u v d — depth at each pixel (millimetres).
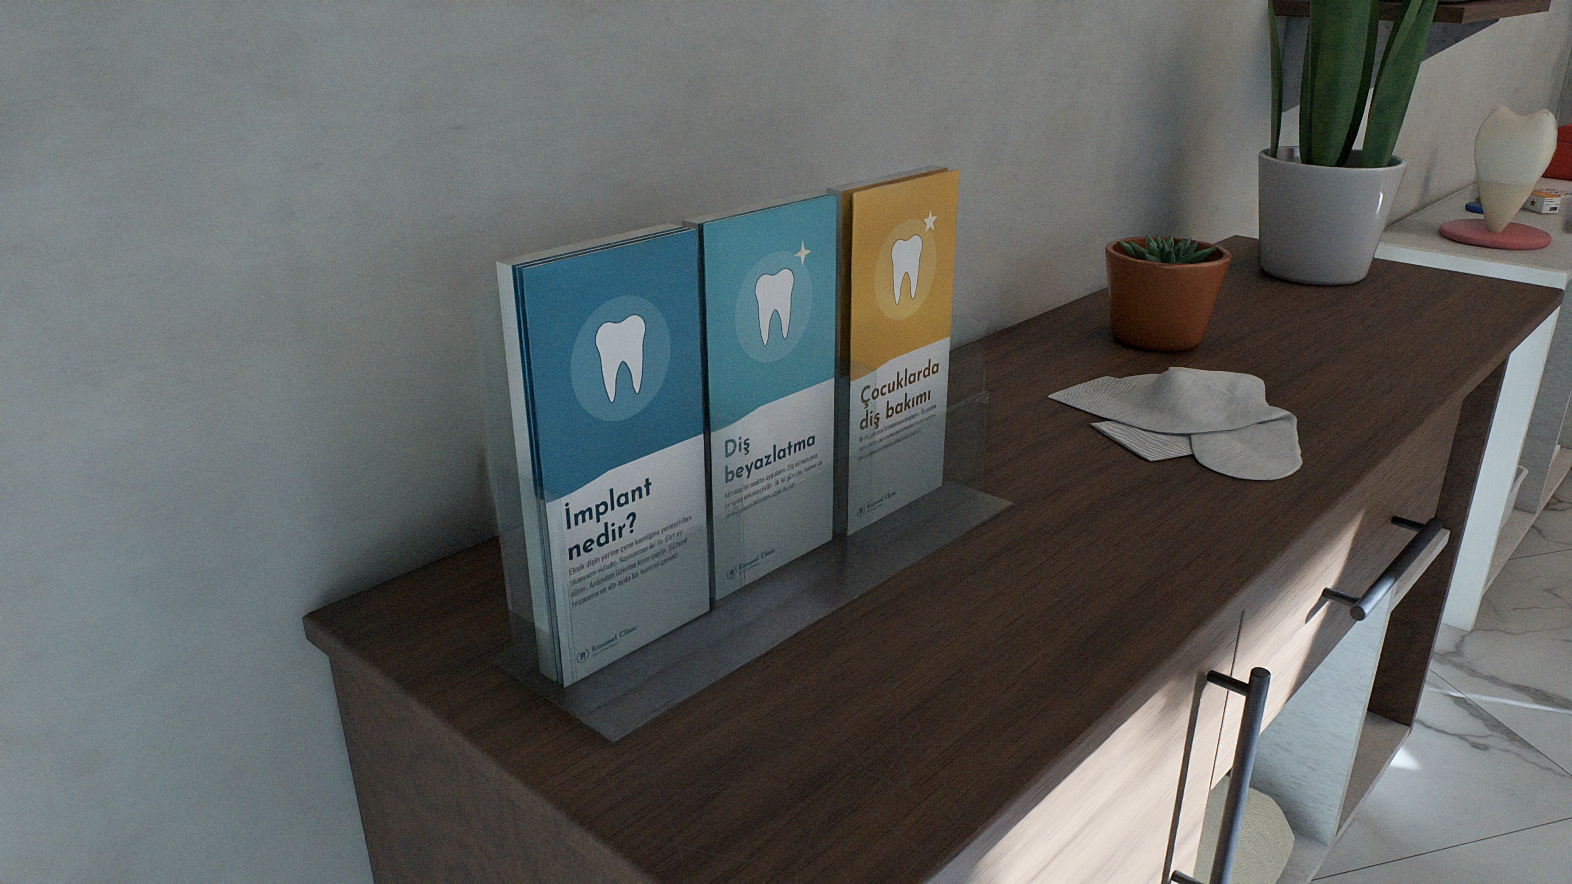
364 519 670
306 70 575
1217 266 1003
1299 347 1056
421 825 640
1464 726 1698
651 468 571
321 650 636
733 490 628
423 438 685
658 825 484
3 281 502
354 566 673
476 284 683
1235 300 1196
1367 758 1420
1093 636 615
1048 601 649
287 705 665
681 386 571
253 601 632
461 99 642
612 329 528
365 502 667
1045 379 979
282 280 595
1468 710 1734
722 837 478
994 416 903
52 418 532
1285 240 1242
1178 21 1238
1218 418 878
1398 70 1132
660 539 589
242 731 648
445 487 706
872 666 591
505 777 521
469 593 659
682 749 530
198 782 636
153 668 600
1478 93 2235
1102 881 664
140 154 529
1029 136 1081
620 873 474
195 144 546
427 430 685
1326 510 754
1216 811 1210
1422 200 2137
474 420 708
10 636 543
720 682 579
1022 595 655
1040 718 550
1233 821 719
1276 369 1001
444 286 667
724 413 606
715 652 603
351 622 631
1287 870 1248
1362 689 1200
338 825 714
